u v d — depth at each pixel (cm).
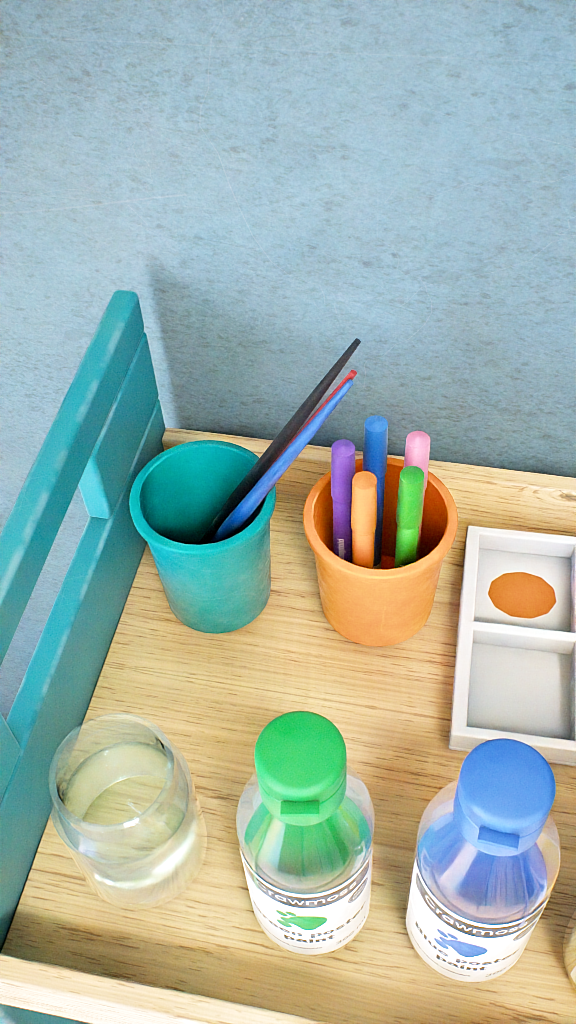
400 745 55.8
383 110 48.1
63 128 52.4
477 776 36.5
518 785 36.2
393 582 53.5
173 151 52.2
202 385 65.4
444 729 56.3
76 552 56.7
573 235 51.3
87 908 51.1
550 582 61.5
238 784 54.8
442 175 50.1
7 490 79.1
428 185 50.7
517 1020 47.2
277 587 62.5
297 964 49.1
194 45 47.4
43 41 48.8
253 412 66.4
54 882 52.0
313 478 65.0
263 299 58.7
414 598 55.8
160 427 64.7
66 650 53.5
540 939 49.3
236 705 57.7
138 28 47.3
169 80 49.1
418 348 59.3
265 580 59.2
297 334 60.3
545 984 48.1
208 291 59.1
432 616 60.8
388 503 59.6
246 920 50.5
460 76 46.0
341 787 38.0
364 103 48.0
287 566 63.5
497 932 41.0
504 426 62.8
